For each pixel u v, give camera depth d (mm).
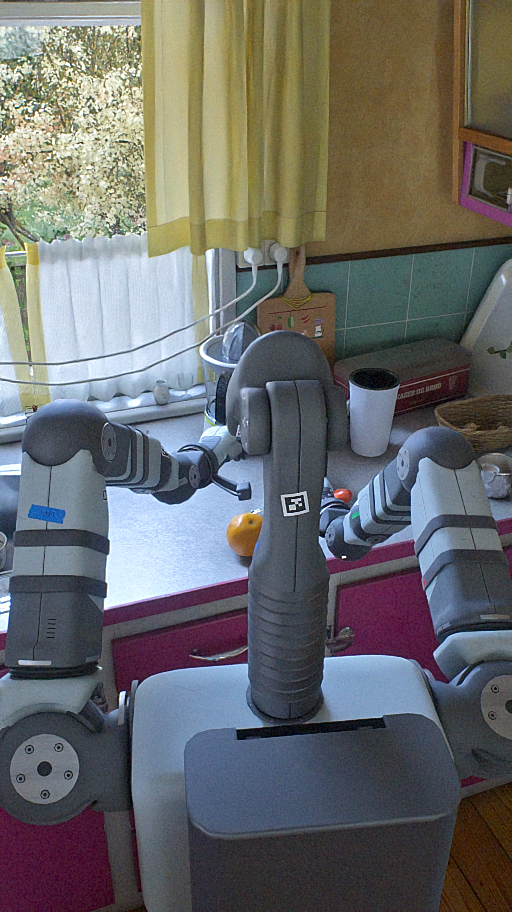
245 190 1499
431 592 898
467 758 771
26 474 804
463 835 1835
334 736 592
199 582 1293
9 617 775
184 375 1780
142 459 962
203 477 1148
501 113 1498
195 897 577
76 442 800
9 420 1699
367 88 1603
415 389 1770
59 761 733
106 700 1351
